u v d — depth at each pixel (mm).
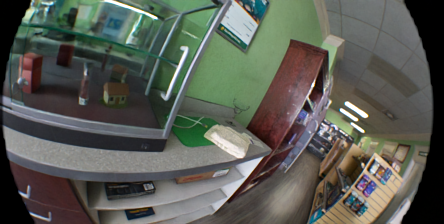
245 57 826
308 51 914
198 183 638
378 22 436
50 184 87
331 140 4777
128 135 264
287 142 1782
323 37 1551
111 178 204
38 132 91
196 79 702
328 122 5030
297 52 994
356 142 5877
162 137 328
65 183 123
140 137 287
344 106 4141
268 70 1046
